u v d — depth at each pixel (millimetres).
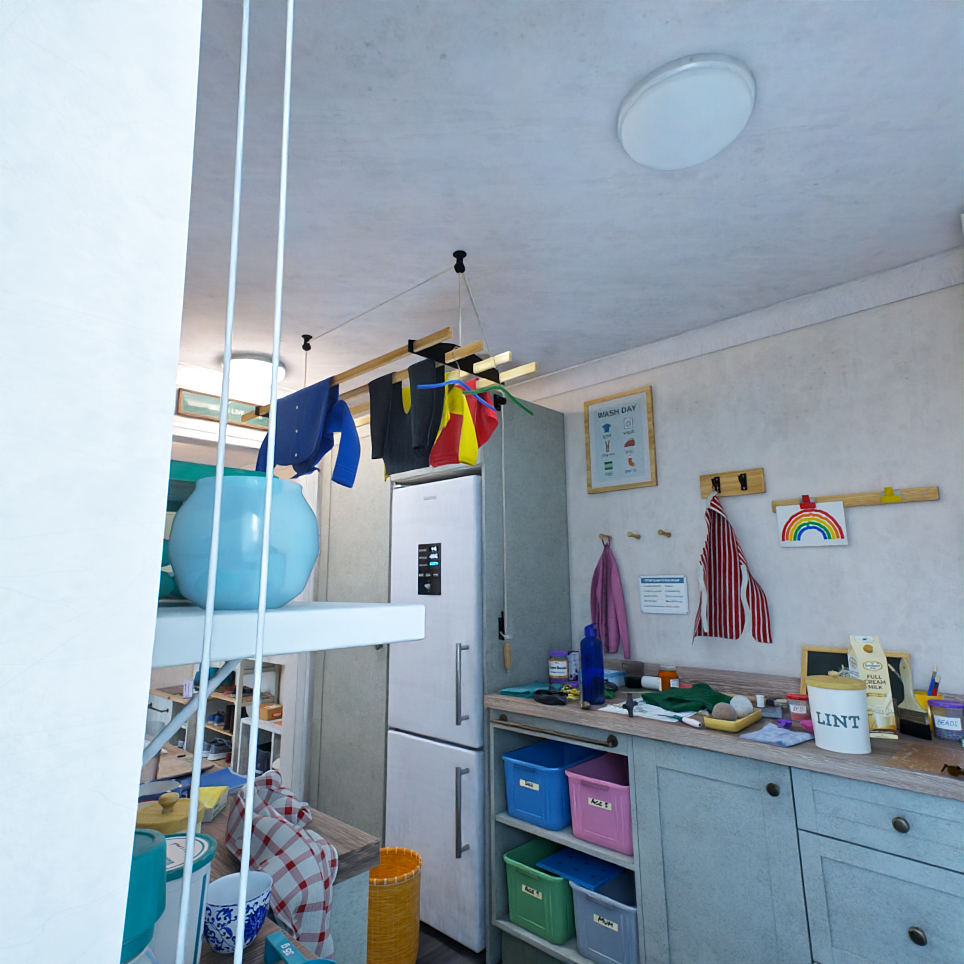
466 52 1162
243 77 258
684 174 1510
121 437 168
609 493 2701
